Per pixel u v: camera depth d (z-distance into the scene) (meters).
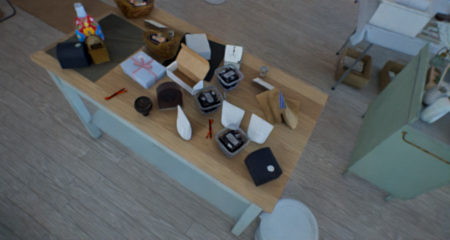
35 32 2.376
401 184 1.662
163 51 1.248
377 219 1.803
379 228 1.768
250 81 1.310
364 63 2.693
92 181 1.683
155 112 1.127
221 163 1.033
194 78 1.233
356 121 2.293
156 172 1.779
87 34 1.241
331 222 1.747
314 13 3.216
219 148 1.070
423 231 1.800
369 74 2.459
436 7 2.216
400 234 1.765
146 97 1.064
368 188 1.931
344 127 2.235
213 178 1.114
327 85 2.504
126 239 1.521
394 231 1.771
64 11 2.589
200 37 1.363
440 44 1.889
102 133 1.889
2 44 2.240
